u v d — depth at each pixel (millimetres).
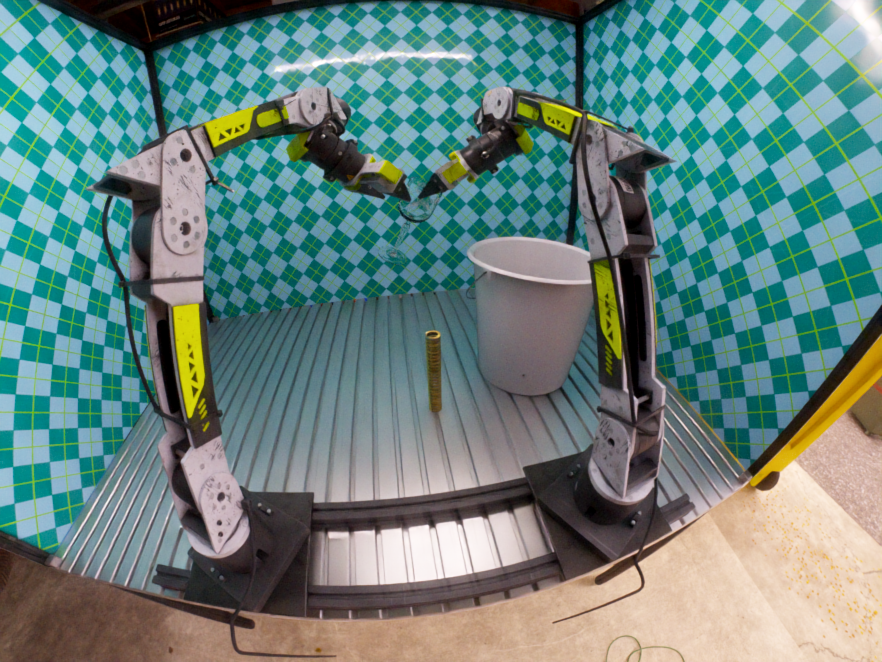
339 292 988
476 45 582
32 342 258
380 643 681
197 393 216
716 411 452
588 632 650
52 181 265
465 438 529
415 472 464
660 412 271
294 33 487
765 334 330
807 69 151
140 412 536
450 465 474
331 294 987
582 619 694
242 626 606
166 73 447
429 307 939
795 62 159
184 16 697
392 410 584
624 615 667
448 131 741
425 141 752
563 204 911
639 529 306
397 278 994
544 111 267
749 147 277
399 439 523
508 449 495
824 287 216
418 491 434
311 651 630
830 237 195
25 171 213
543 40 572
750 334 363
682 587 683
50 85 209
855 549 499
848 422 1037
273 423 548
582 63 602
